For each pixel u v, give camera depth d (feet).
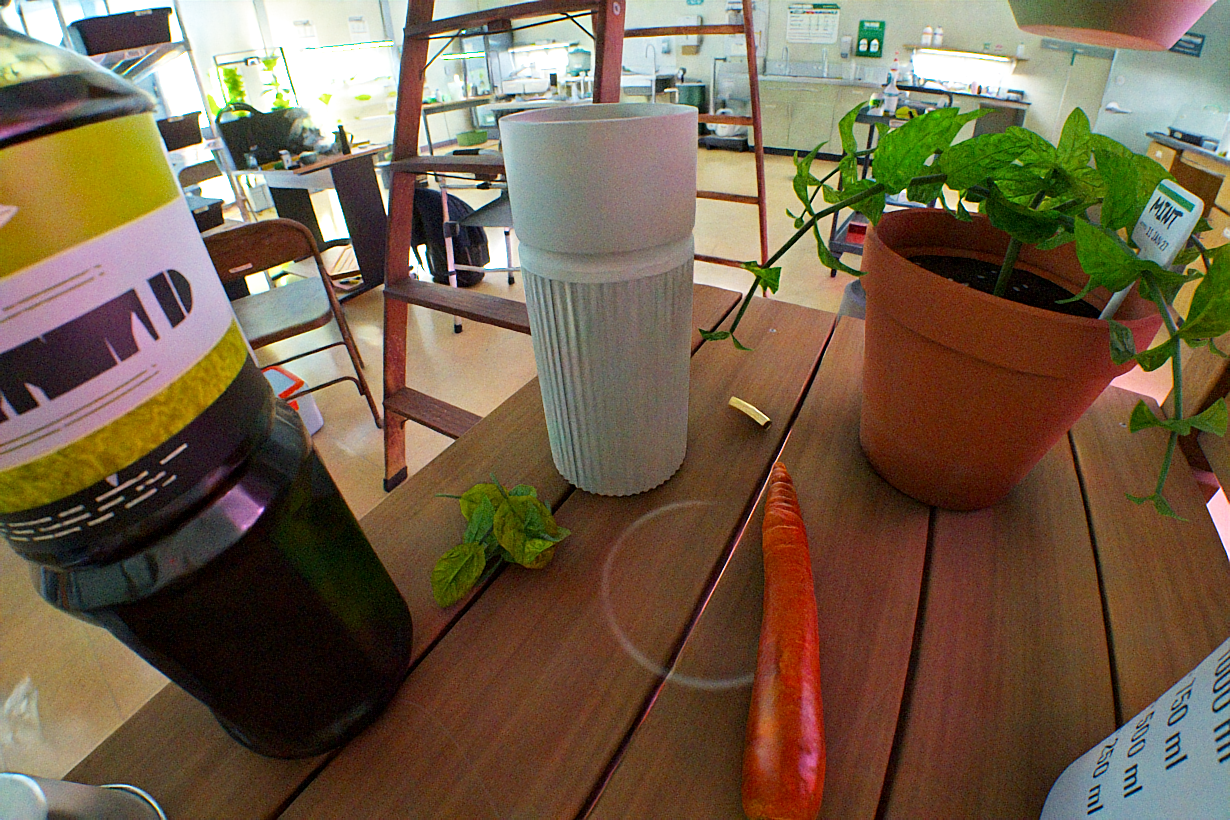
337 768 0.483
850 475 0.855
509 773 0.491
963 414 0.631
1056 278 0.750
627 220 0.566
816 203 12.425
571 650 0.618
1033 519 0.736
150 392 0.272
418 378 6.174
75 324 0.222
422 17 3.225
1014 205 0.540
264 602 0.382
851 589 0.669
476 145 18.422
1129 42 1.019
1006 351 0.530
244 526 0.342
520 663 0.603
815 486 0.839
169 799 0.422
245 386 0.363
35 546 0.245
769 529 0.702
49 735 2.368
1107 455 0.840
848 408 1.014
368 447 5.091
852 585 0.674
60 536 0.247
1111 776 0.314
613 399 0.715
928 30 14.410
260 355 6.896
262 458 0.378
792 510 0.721
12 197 0.179
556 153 0.523
